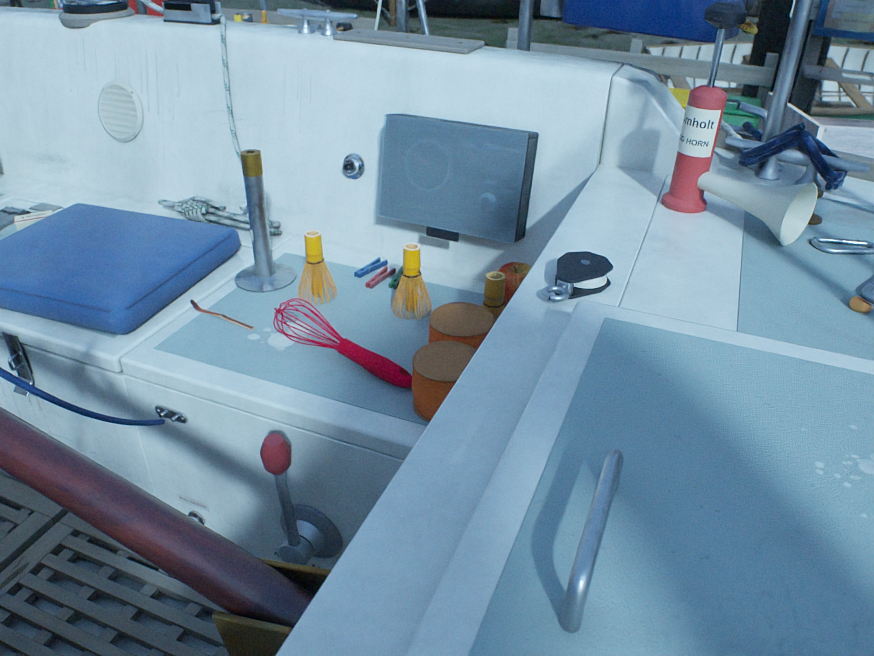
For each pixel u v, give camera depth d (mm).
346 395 908
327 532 968
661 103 1010
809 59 3559
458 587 349
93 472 541
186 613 1036
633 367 517
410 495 467
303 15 1242
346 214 1272
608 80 1007
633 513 392
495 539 376
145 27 1339
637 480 415
